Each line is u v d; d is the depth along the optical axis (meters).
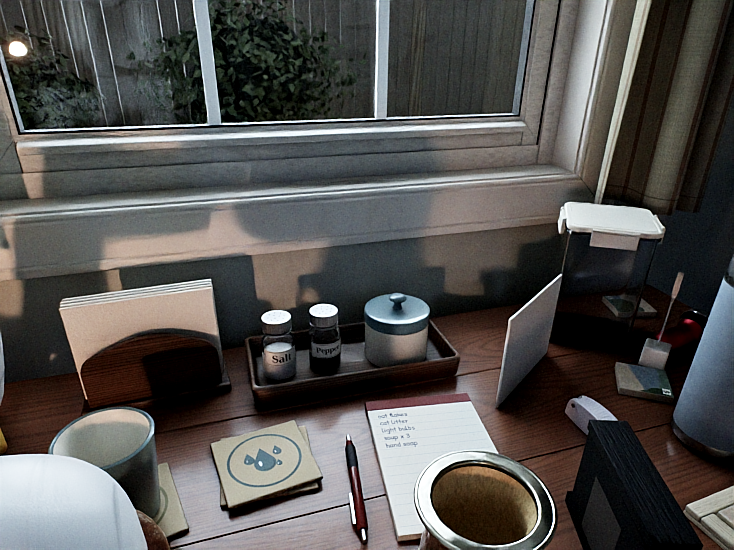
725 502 0.495
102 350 0.605
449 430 0.589
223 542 0.466
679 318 0.783
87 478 0.149
